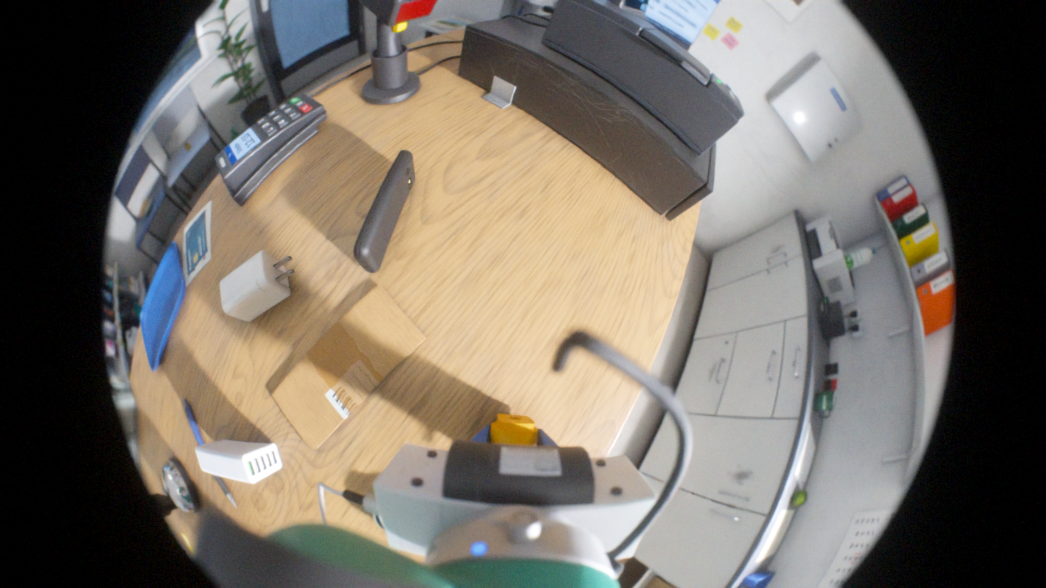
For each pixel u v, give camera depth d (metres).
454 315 0.231
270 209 0.192
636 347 0.278
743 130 0.915
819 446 0.511
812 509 0.326
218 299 0.147
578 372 0.250
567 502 0.090
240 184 0.161
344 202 0.224
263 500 0.109
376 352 0.197
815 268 0.762
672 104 0.233
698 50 0.727
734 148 1.035
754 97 0.725
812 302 0.682
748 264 1.252
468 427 0.207
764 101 0.699
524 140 0.314
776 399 0.656
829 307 0.660
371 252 0.185
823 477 0.385
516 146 0.307
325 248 0.207
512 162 0.297
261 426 0.139
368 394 0.187
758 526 0.367
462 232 0.254
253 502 0.100
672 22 0.462
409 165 0.214
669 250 0.338
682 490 0.770
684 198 0.299
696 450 0.867
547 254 0.275
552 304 0.262
